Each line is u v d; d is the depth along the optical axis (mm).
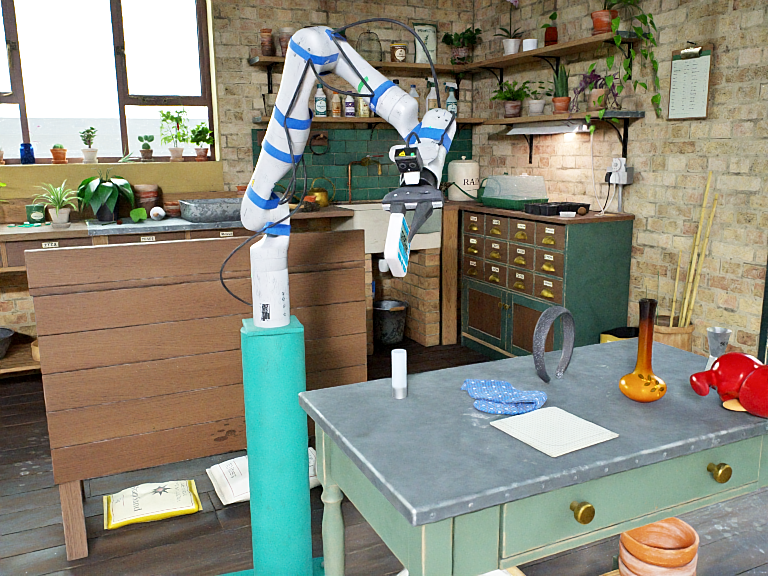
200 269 2126
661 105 3292
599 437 1100
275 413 1696
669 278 3350
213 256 2135
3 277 3770
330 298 2309
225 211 3660
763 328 2899
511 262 3808
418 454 1060
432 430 1150
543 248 3535
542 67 4080
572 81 3844
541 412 1204
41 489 2577
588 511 1034
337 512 1356
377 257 4453
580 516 1029
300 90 1435
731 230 3006
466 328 4324
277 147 1517
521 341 3805
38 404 3452
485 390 1314
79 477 2067
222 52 4043
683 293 3278
